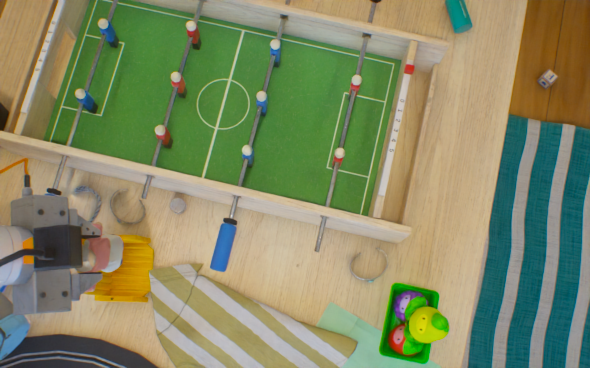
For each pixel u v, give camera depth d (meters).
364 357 1.022
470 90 1.113
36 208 0.688
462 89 1.113
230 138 1.059
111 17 1.032
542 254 1.608
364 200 1.042
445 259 1.055
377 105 1.074
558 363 1.556
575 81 1.704
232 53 1.089
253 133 0.996
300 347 1.013
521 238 1.614
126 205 1.066
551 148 1.658
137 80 1.077
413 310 0.979
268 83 1.014
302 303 1.039
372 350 1.024
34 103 0.993
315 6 1.140
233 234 0.962
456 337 1.031
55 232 0.632
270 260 1.051
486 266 1.596
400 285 0.996
